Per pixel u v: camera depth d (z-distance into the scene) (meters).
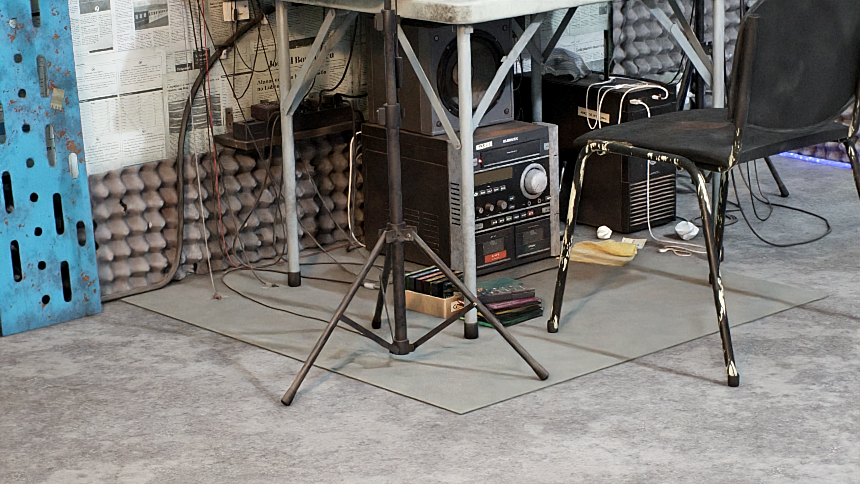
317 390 4.305
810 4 4.227
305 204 5.382
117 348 4.625
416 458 3.906
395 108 4.258
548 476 3.797
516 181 5.102
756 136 4.370
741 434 3.980
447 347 4.548
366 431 4.057
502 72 4.560
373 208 5.281
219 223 5.197
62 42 4.759
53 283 4.803
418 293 4.800
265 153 5.253
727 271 5.084
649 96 5.393
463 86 4.463
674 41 6.187
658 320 4.695
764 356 4.436
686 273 5.063
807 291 4.883
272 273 5.173
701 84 5.759
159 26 5.020
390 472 3.840
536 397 4.222
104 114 4.960
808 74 4.289
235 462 3.914
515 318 4.700
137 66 4.997
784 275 5.035
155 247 5.085
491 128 5.149
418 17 4.467
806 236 5.382
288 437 4.037
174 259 5.085
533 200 5.151
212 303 4.932
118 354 4.582
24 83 4.705
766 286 4.934
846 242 5.313
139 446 4.013
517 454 3.911
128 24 4.963
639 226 5.459
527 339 4.587
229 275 5.166
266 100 5.265
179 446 4.007
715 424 4.038
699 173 4.261
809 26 4.246
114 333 4.735
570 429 4.034
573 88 5.480
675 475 3.784
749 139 4.344
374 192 5.266
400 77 4.270
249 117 5.242
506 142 5.058
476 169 5.007
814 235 5.389
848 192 5.830
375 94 5.211
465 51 4.444
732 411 4.107
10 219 4.715
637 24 6.086
